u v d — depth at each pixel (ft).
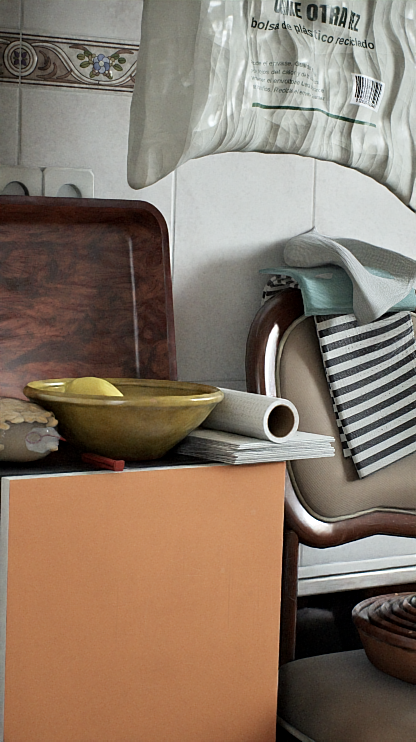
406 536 8.832
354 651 8.541
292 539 8.431
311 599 9.088
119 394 7.300
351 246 8.807
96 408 7.095
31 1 7.935
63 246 8.052
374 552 9.394
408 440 8.766
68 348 8.028
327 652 9.150
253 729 7.592
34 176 7.966
